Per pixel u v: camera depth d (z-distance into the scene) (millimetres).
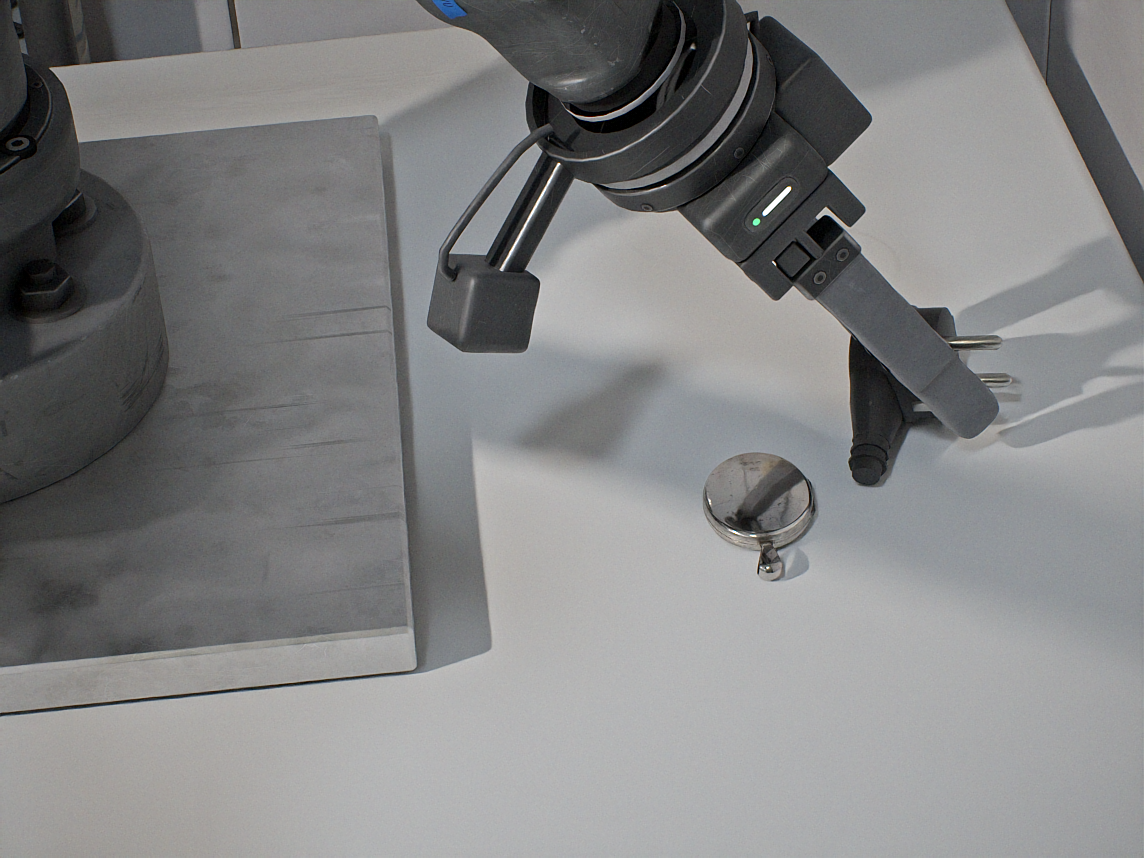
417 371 937
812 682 803
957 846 748
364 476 862
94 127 1079
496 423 911
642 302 963
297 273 955
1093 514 858
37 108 855
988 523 857
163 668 803
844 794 766
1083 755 773
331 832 765
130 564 833
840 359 930
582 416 912
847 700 796
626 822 762
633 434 903
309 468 866
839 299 813
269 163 1014
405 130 1064
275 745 794
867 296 817
